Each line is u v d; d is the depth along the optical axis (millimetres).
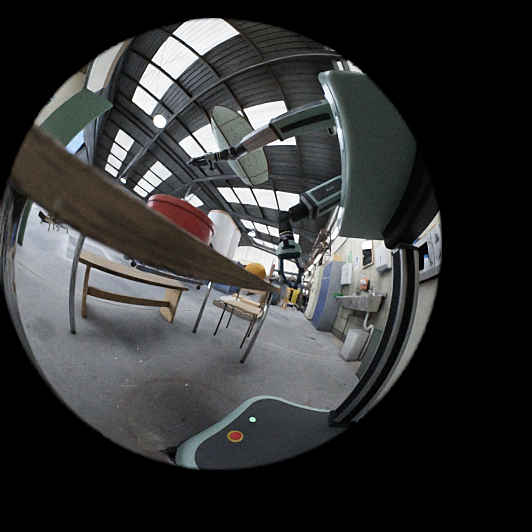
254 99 1537
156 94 1519
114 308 725
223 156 502
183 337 885
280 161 3384
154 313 1094
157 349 569
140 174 7221
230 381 447
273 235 10127
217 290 5008
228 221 687
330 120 107
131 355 378
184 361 560
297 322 2388
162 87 1312
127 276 682
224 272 102
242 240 16456
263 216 7989
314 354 747
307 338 1296
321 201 312
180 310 1524
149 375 305
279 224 419
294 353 857
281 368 597
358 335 417
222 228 652
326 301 1878
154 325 866
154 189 8996
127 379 194
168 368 431
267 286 284
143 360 397
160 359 482
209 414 154
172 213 205
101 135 2816
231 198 8122
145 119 3015
